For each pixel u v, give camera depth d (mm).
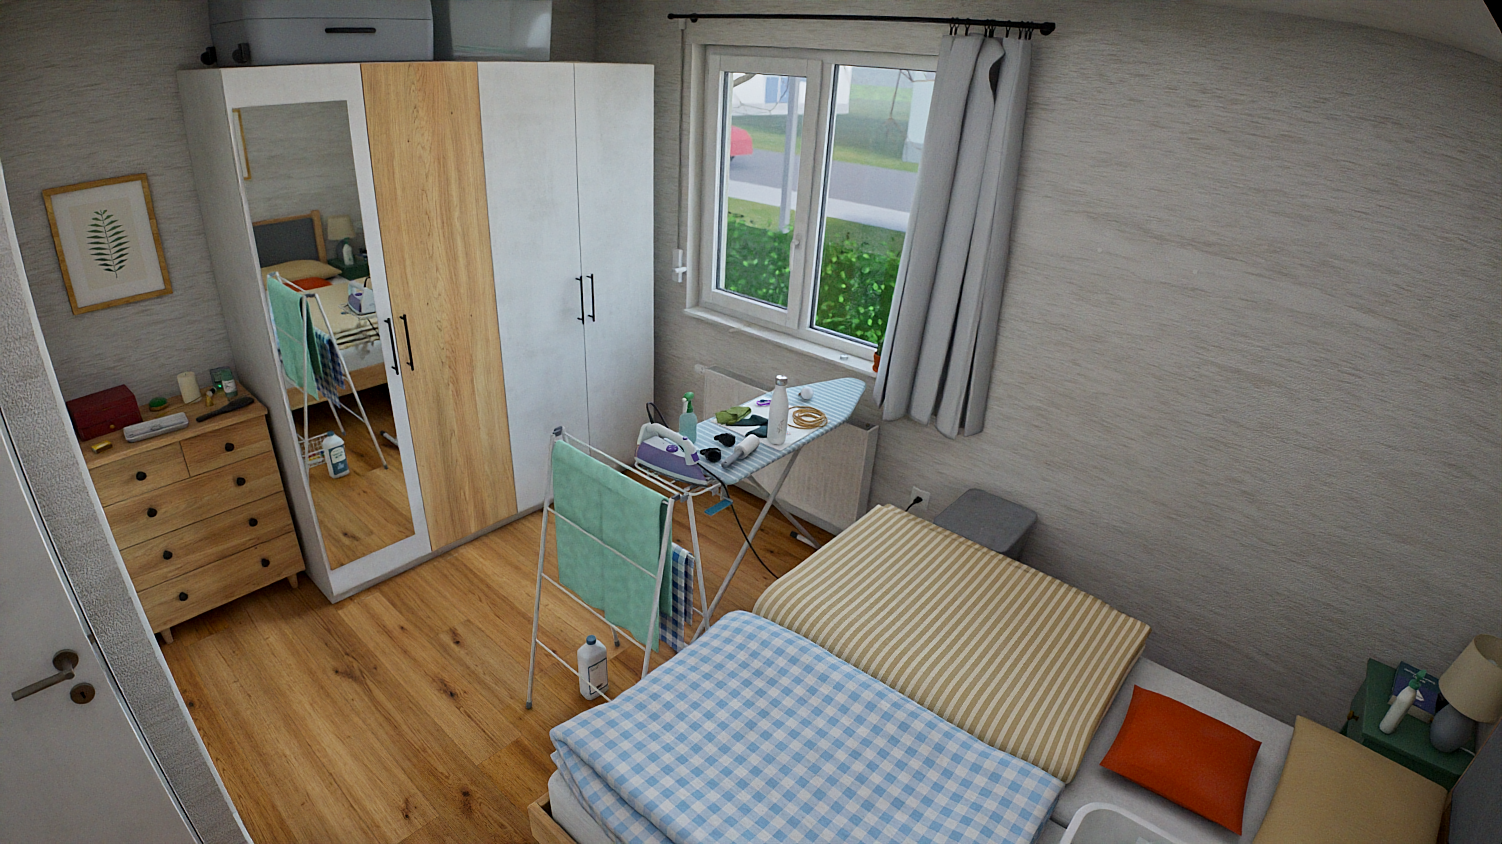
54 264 2320
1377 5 1424
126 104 2328
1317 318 2102
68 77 2148
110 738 1481
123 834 1557
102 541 1465
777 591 2338
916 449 3246
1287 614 2416
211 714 2473
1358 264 1982
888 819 1613
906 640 2165
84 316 2453
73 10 2073
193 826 1726
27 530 1246
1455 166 1727
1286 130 1999
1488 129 1629
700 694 1918
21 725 1317
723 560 3485
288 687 2626
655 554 2086
